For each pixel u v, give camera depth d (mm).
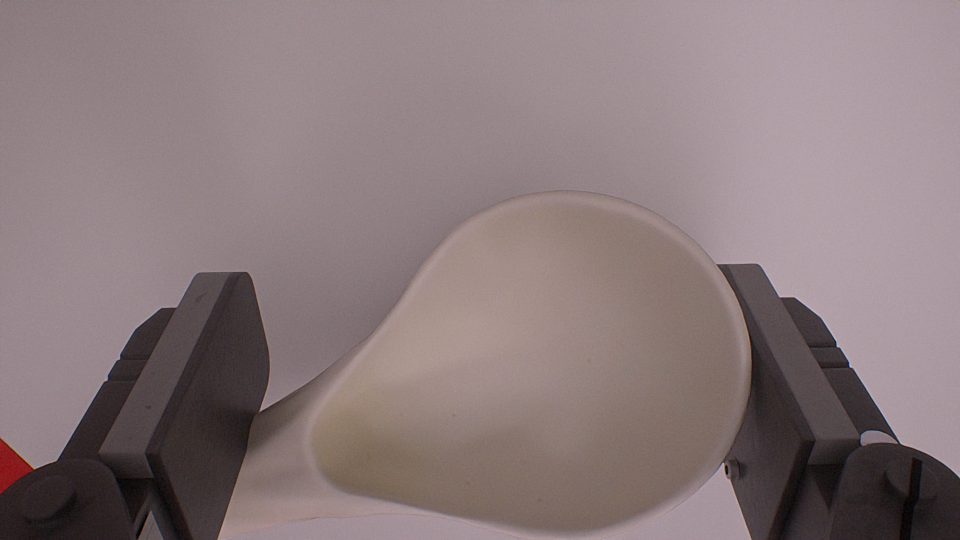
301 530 124
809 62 128
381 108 127
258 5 128
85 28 127
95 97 127
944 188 127
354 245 126
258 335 112
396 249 126
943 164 127
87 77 127
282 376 125
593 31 128
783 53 128
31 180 126
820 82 128
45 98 127
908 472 71
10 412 125
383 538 124
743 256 126
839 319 126
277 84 127
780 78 128
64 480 71
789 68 128
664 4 128
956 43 128
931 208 127
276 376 125
